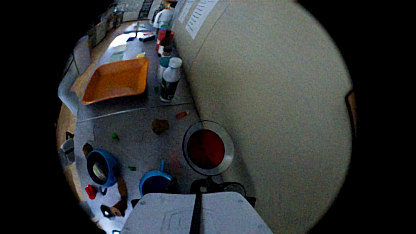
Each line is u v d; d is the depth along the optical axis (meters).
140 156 0.229
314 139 0.081
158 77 0.344
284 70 0.110
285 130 0.131
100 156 0.150
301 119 0.102
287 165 0.125
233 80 0.213
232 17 0.146
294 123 0.115
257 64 0.151
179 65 0.222
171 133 0.303
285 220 0.086
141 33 0.467
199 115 0.376
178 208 0.052
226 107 0.250
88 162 0.094
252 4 0.079
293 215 0.074
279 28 0.077
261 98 0.164
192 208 0.054
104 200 0.093
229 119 0.248
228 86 0.230
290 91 0.112
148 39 0.442
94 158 0.128
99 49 0.864
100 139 0.173
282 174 0.133
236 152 0.241
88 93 0.155
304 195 0.075
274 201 0.136
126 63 0.281
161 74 0.327
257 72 0.157
